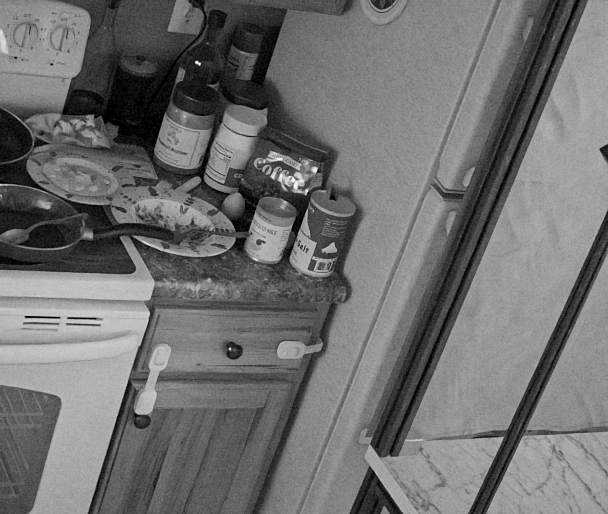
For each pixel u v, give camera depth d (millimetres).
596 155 2623
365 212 2914
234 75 3242
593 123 2575
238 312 2856
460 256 2557
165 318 2789
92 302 2684
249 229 2910
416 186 2768
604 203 2706
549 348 2407
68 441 2811
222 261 2863
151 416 2919
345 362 2955
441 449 2829
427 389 2772
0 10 2919
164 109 3305
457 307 2612
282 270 2902
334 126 3024
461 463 2809
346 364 2952
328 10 2954
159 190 2934
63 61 3020
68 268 2660
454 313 2617
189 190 3046
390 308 2827
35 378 2699
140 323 2718
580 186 2649
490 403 2878
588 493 2848
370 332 2902
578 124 2557
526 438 2947
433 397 2788
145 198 2898
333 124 3028
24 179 2876
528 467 2863
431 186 2729
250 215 3048
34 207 2768
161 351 2809
